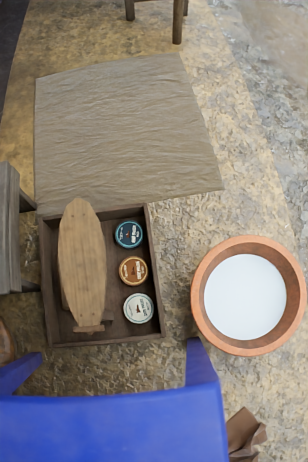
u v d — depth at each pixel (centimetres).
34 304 82.0
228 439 69.8
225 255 77.7
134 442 33.7
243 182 91.4
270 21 117.7
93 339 78.2
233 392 74.5
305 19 120.2
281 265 76.6
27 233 87.8
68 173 92.8
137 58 106.4
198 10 116.9
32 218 89.1
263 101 102.1
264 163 93.2
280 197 90.0
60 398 36.2
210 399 35.4
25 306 81.8
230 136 96.0
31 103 101.7
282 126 99.1
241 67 106.6
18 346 78.5
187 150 94.3
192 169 92.5
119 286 82.2
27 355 72.5
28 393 74.5
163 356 77.9
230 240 75.7
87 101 100.6
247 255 79.5
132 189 90.9
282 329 70.9
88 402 35.6
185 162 93.2
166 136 95.9
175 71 104.1
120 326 79.2
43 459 32.5
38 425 34.2
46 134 97.2
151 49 108.2
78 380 76.0
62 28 114.6
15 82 105.5
